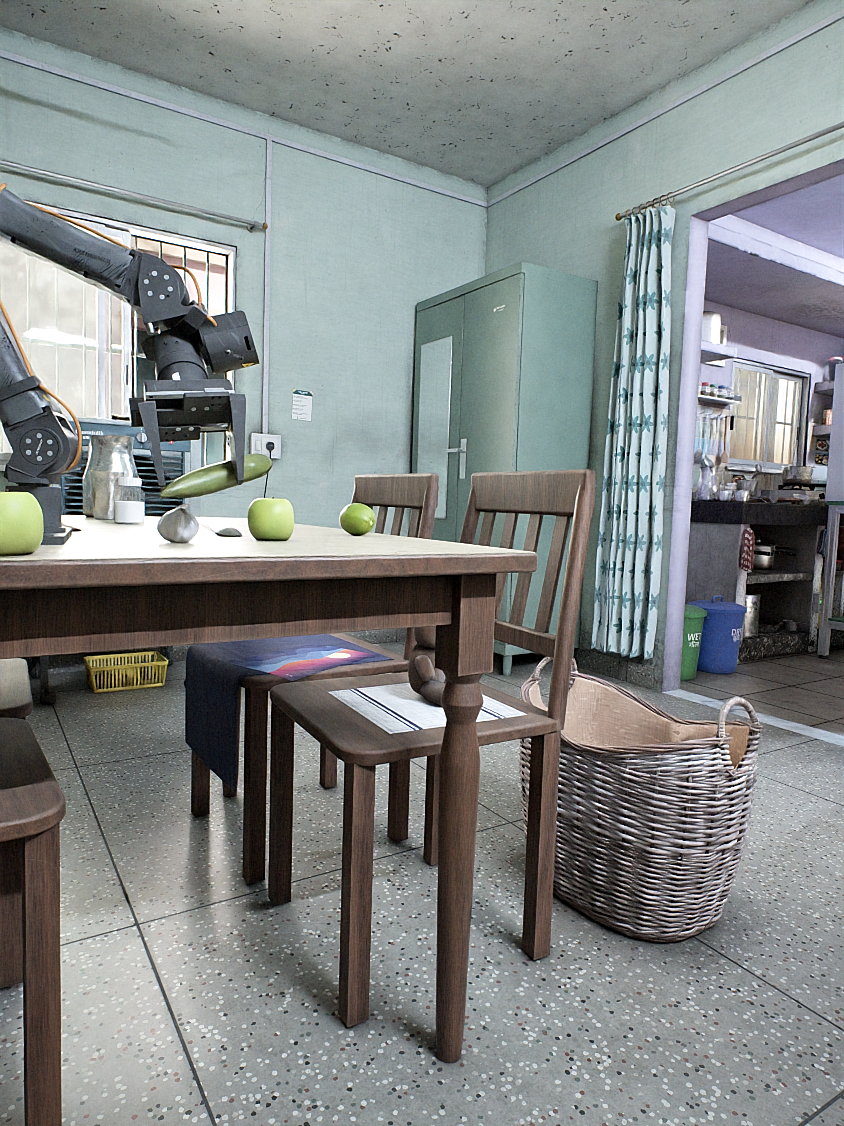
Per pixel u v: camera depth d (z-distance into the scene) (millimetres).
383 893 1492
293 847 1674
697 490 4021
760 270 3856
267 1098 976
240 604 826
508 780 2122
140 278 865
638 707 1670
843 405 3914
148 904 1424
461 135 3622
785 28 2676
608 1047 1089
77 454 896
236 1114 950
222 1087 992
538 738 1266
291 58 3033
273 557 783
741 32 2774
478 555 930
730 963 1300
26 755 1010
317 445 3769
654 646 3231
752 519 3783
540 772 1262
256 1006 1151
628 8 2661
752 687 3338
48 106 2997
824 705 3068
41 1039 861
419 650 1350
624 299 3193
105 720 2549
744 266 3801
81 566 679
